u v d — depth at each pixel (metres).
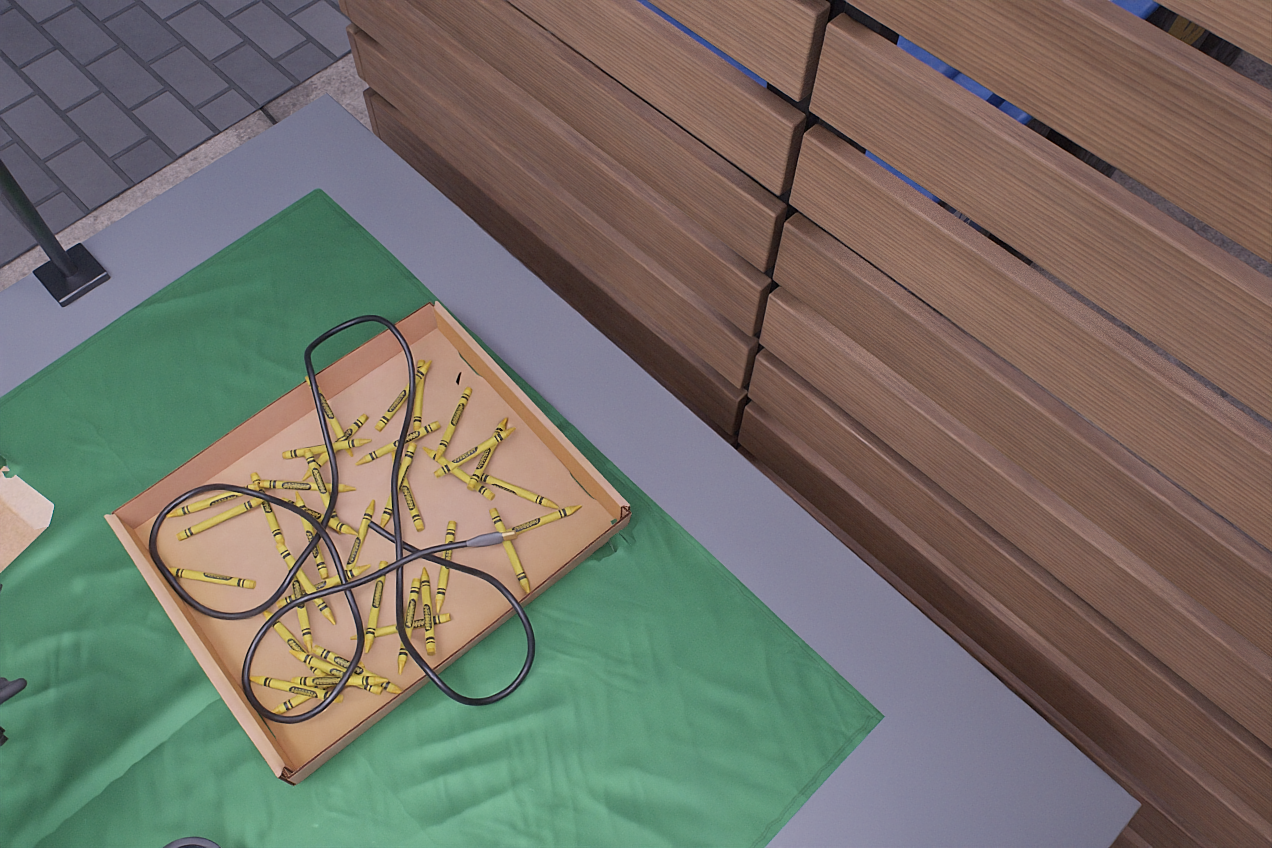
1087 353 0.828
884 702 0.965
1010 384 0.922
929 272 0.904
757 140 0.963
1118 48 0.649
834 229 0.962
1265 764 0.990
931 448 1.068
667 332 1.364
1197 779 1.093
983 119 0.762
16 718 0.960
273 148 1.298
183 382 1.133
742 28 0.884
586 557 1.028
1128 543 0.935
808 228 1.007
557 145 1.243
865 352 1.075
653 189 1.148
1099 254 0.758
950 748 0.944
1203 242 0.707
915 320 0.958
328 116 1.324
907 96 0.798
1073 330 0.823
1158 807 1.188
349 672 0.947
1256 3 0.573
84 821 0.916
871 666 0.981
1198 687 0.991
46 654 0.989
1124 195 0.727
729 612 1.006
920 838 0.908
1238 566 0.853
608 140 1.152
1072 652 1.113
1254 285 0.689
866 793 0.926
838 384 1.120
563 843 0.906
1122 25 0.643
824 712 0.960
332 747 0.910
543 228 1.414
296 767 0.935
